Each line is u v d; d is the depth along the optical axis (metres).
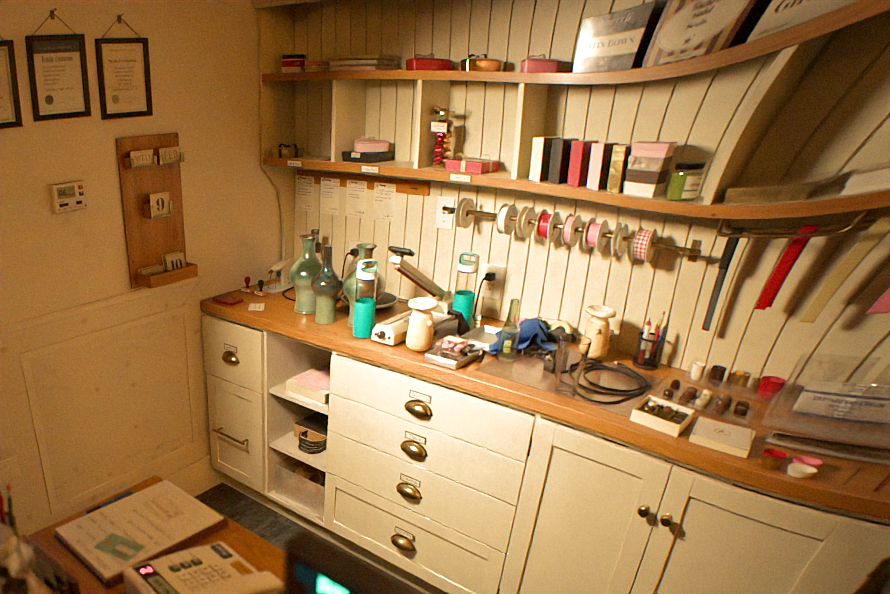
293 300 2.659
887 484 1.359
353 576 0.574
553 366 1.918
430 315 2.044
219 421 2.932
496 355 2.069
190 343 2.759
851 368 1.667
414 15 2.151
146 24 2.132
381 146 2.366
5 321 2.174
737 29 1.512
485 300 2.379
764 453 1.456
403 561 2.385
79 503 2.649
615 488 1.707
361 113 2.438
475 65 1.937
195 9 2.233
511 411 1.860
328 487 2.541
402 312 2.479
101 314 2.420
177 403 2.833
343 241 2.754
